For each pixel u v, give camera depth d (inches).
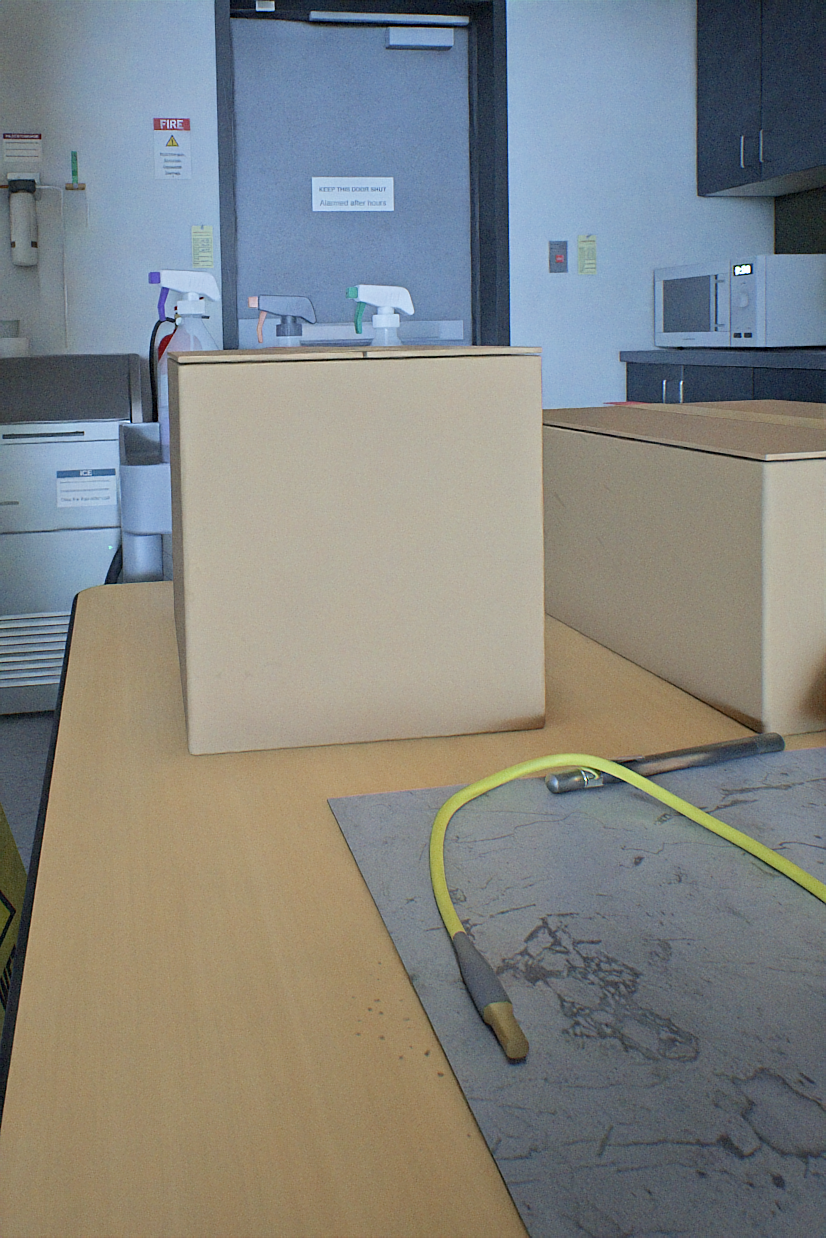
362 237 122.10
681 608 20.56
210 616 17.91
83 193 109.80
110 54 109.62
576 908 12.84
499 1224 8.40
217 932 12.64
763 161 107.43
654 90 120.57
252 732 18.11
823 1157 8.90
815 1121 9.31
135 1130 9.49
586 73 119.01
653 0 120.02
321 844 14.77
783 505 17.99
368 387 18.09
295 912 13.04
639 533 22.00
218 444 17.79
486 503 18.47
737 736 18.30
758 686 18.31
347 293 48.00
